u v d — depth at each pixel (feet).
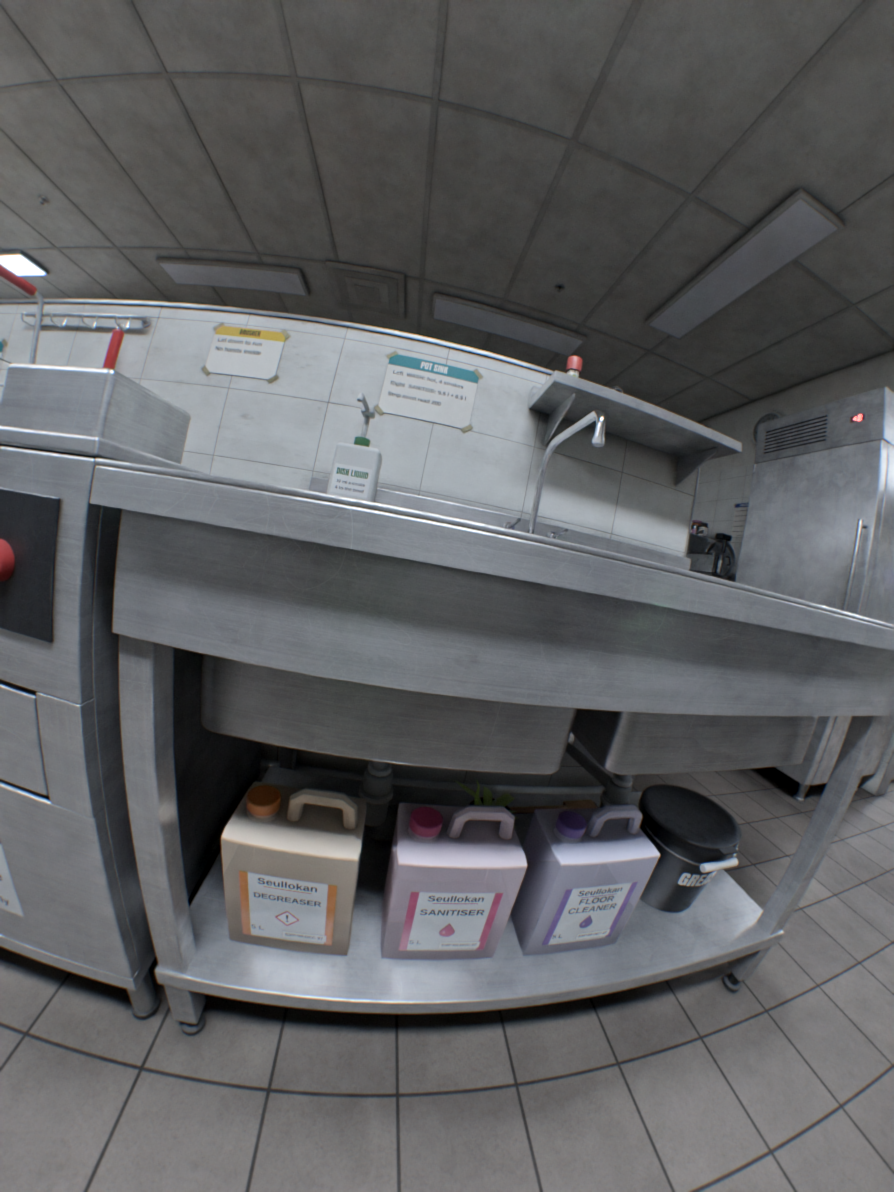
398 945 1.424
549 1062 1.321
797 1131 0.813
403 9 2.072
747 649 1.230
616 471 3.477
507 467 3.317
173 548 0.910
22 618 0.800
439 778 3.551
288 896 1.311
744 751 1.720
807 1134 0.787
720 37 1.797
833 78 1.721
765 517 5.643
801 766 4.155
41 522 0.786
